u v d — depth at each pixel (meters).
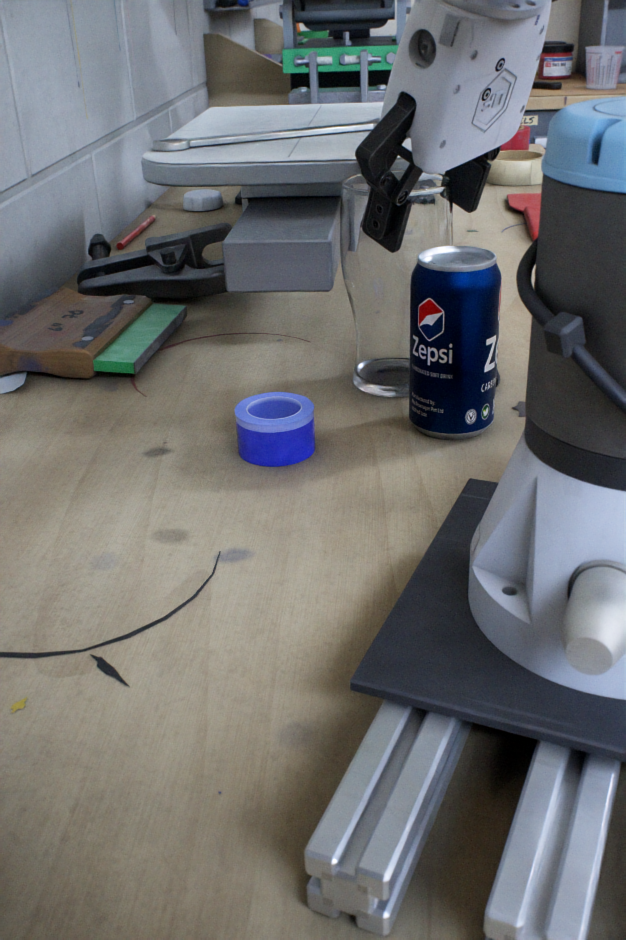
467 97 0.550
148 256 0.942
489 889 0.327
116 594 0.494
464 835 0.348
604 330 0.317
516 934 0.284
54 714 0.414
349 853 0.313
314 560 0.516
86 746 0.396
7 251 0.869
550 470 0.356
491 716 0.352
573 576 0.353
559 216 0.318
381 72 1.493
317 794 0.368
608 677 0.354
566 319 0.317
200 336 0.847
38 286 0.943
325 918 0.320
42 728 0.407
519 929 0.283
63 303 0.857
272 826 0.355
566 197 0.313
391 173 0.580
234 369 0.772
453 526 0.473
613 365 0.320
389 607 0.475
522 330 0.829
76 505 0.580
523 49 0.560
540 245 0.337
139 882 0.335
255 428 0.605
